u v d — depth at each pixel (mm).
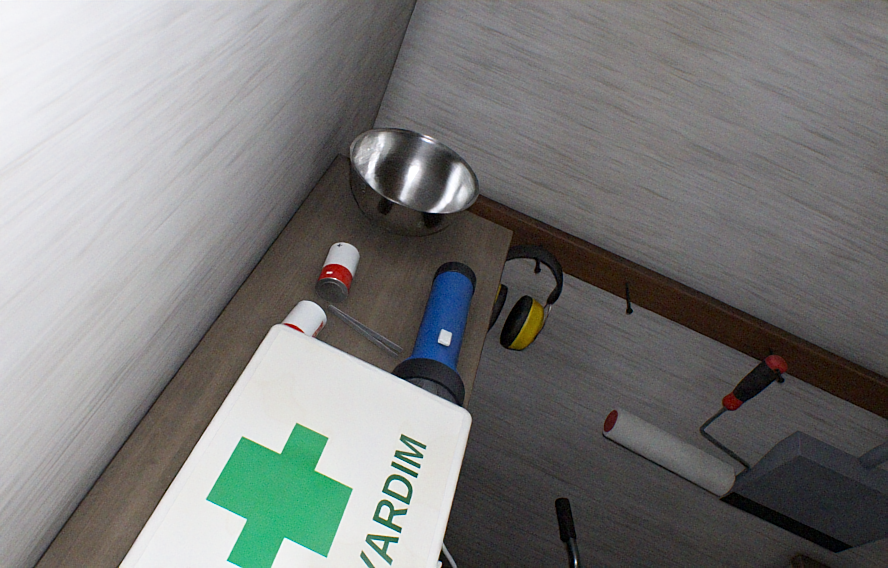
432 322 646
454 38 988
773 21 852
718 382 1203
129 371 462
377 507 442
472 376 673
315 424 472
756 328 1088
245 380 481
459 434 503
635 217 1067
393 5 811
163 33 301
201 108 380
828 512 1195
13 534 387
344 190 830
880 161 908
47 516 431
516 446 1460
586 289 1172
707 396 1228
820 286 1039
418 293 736
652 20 896
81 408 406
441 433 498
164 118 340
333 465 453
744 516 1376
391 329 686
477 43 983
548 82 985
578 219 1098
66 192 281
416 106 1068
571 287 1179
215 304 609
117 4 257
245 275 674
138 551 380
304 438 461
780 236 1013
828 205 964
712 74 912
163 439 530
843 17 826
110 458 509
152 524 393
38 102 237
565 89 983
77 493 470
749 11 854
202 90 370
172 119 349
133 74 292
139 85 301
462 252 812
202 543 393
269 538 407
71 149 271
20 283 278
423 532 439
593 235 1107
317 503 431
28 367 317
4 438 325
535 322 1116
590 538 1565
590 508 1504
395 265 758
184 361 589
